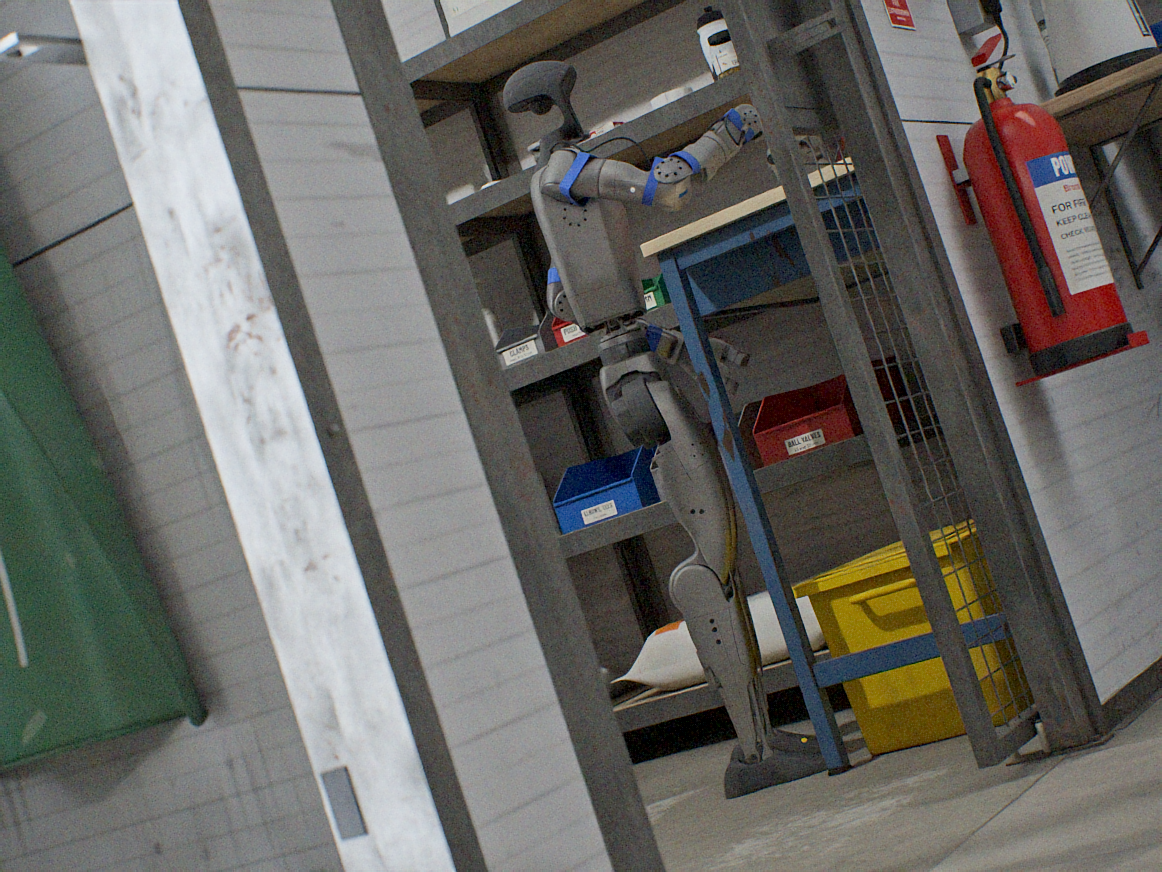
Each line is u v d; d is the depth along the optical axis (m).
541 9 4.200
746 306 3.538
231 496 1.696
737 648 3.369
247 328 1.607
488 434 1.782
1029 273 2.872
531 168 4.256
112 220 1.925
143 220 1.711
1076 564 2.914
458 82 4.682
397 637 1.592
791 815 3.002
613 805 1.766
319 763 1.679
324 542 1.591
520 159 4.740
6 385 1.826
